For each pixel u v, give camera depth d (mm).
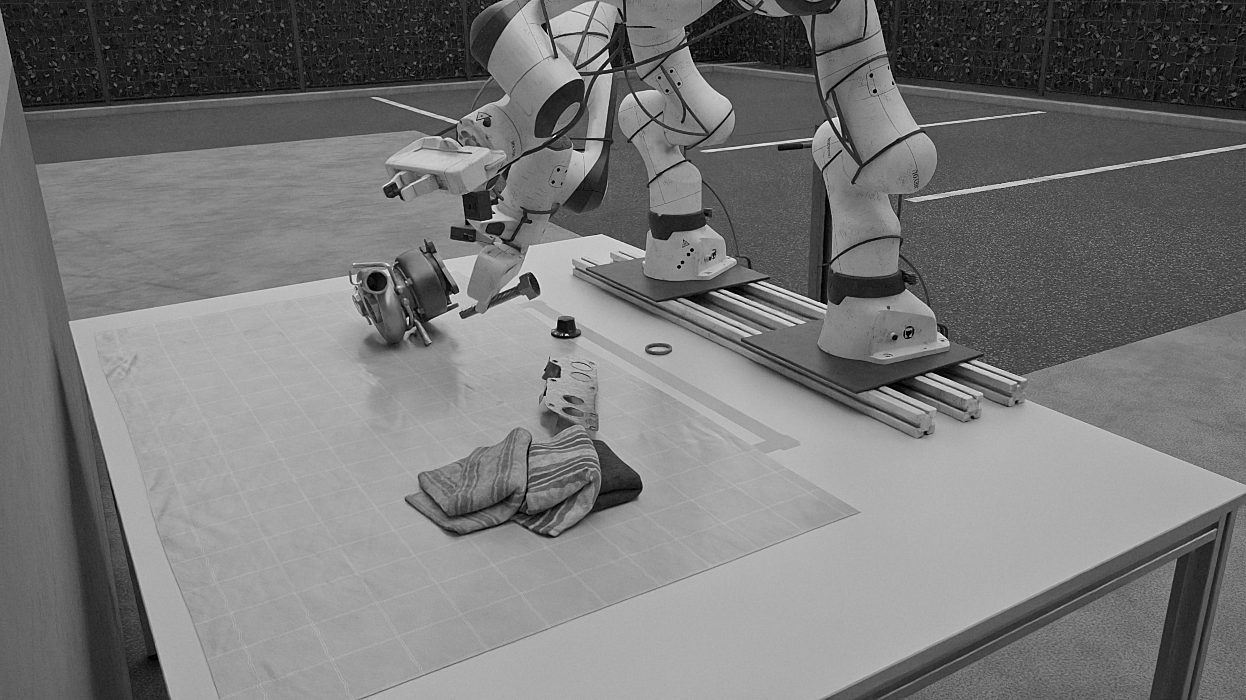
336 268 5577
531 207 1594
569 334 1939
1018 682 2226
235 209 7102
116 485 1402
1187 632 1399
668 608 1104
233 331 2015
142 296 5141
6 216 1440
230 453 1489
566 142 1585
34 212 2613
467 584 1154
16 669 609
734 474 1396
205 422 1597
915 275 1671
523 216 1582
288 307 2159
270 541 1251
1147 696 2175
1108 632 2388
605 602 1115
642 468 1418
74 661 1004
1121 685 2210
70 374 2694
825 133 1659
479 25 1356
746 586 1141
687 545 1224
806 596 1120
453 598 1128
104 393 1722
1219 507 1293
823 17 1480
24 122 3557
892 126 1519
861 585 1138
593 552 1213
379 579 1166
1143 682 2218
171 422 1599
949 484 1359
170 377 1784
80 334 2018
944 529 1249
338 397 1683
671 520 1281
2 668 559
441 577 1168
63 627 966
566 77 1355
